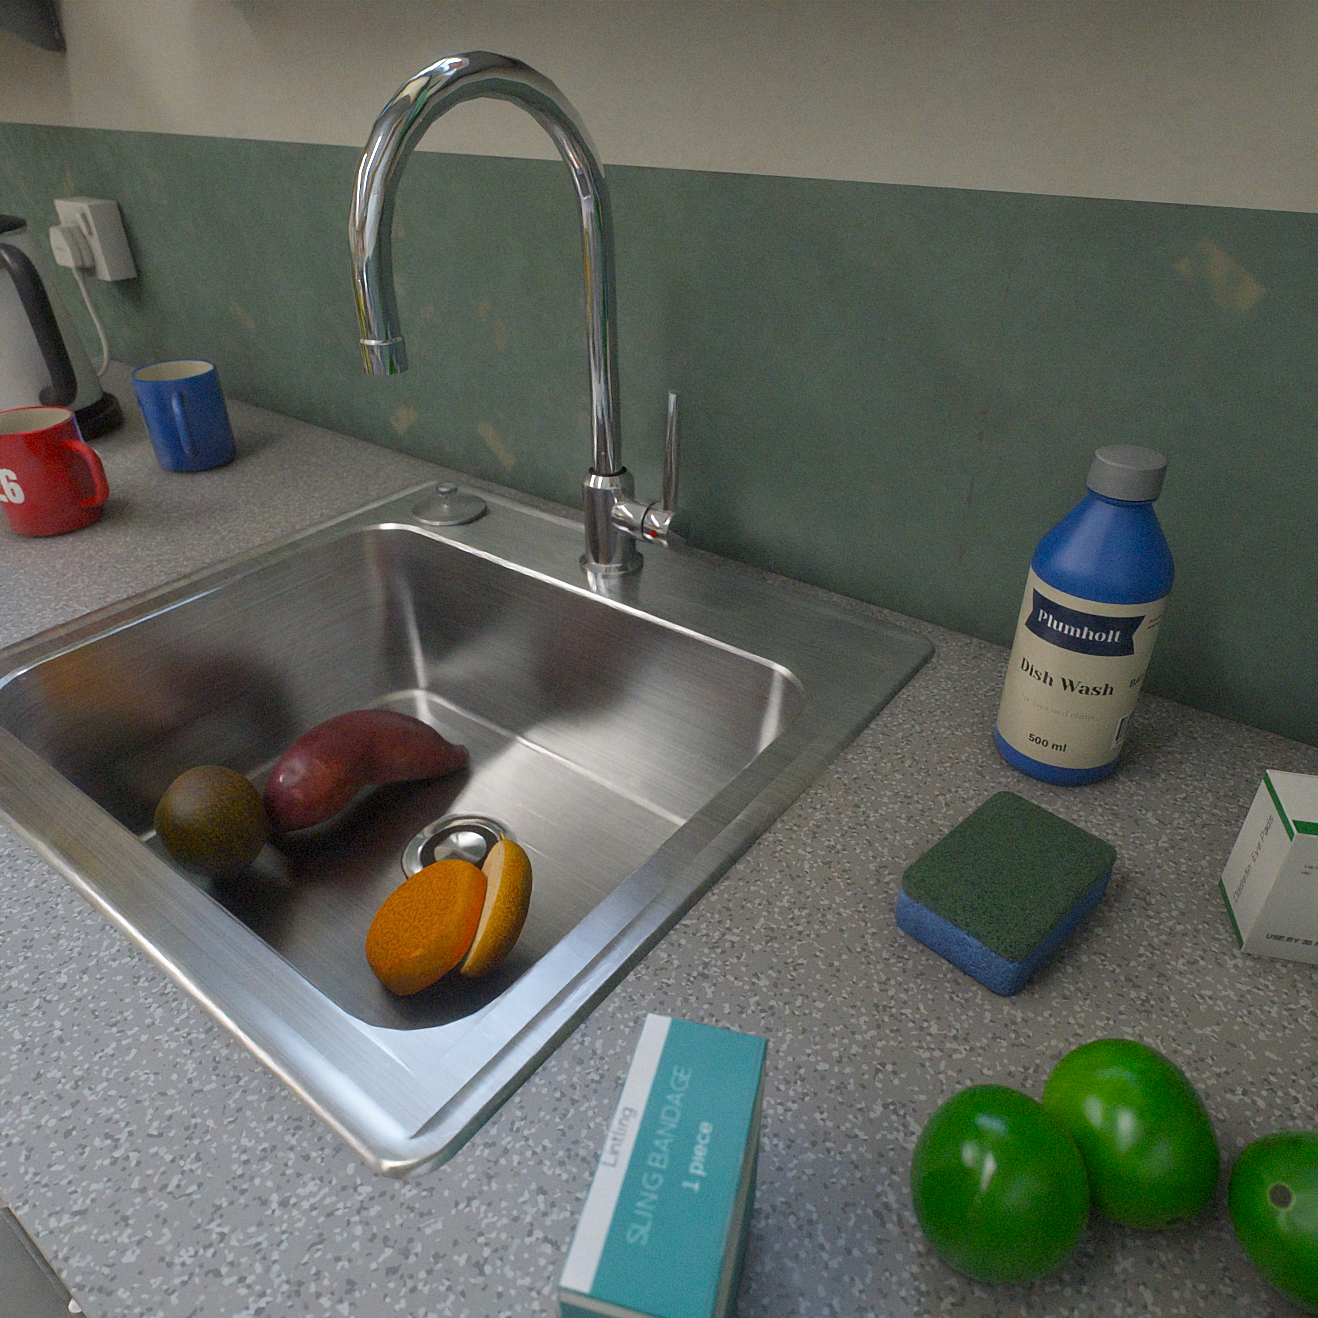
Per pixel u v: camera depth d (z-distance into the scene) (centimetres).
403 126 49.6
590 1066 39.9
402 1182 35.8
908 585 70.4
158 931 45.7
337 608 85.6
